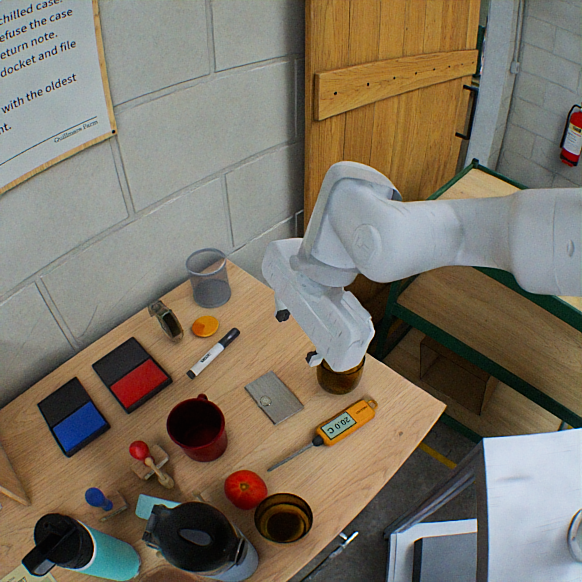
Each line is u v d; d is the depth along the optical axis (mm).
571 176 2291
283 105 874
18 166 488
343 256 439
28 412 630
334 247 434
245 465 592
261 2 659
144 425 638
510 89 2221
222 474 579
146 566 447
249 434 634
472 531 1075
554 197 238
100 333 804
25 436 590
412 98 1170
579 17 1531
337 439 610
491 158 2521
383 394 687
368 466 587
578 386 1036
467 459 650
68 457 571
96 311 766
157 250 821
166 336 785
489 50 1966
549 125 2219
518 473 541
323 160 994
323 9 708
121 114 598
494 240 362
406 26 944
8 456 551
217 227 925
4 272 557
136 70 570
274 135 907
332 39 780
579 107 1886
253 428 642
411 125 1253
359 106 961
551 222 232
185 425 621
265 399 674
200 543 288
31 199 544
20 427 603
